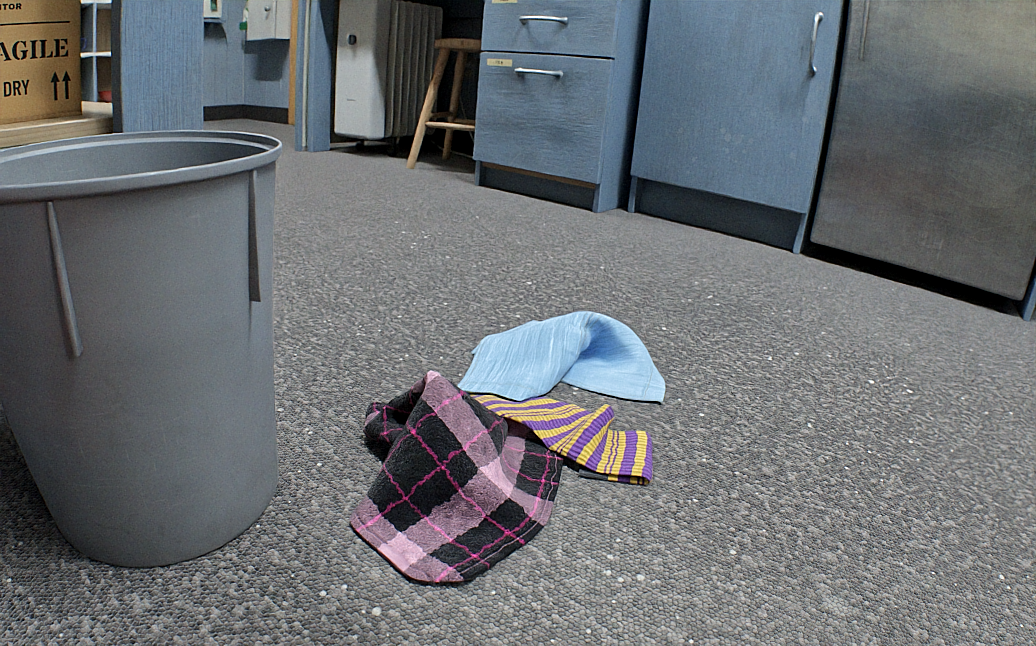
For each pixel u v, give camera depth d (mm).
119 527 306
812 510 450
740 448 540
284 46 3167
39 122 445
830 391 662
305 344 670
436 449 426
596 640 325
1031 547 380
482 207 1450
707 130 1353
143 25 447
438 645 313
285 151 2182
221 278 308
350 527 401
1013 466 503
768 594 362
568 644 321
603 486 476
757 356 747
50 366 253
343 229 1159
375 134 2086
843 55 1123
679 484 483
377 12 1916
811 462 519
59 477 285
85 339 255
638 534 421
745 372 699
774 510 451
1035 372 746
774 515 445
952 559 381
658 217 1533
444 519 412
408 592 350
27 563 297
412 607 339
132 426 286
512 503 421
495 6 1514
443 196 1541
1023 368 760
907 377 711
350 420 534
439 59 1846
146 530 314
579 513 441
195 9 483
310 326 718
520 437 529
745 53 1247
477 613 340
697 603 356
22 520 331
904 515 439
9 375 255
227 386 333
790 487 482
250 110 3528
